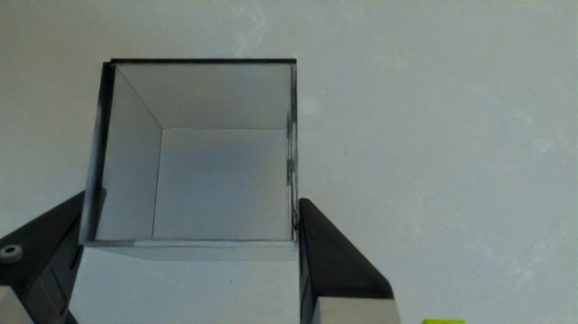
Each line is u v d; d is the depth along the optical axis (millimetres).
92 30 273
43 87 278
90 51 274
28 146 280
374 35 252
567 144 240
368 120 253
